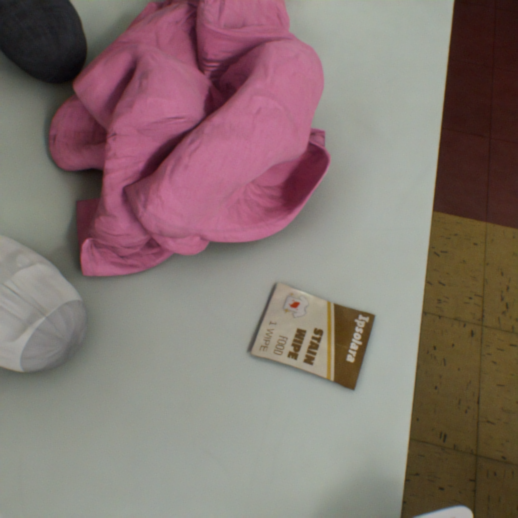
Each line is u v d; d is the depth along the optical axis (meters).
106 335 0.413
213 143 0.390
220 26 0.460
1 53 0.556
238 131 0.392
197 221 0.407
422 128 0.529
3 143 0.499
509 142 1.688
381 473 0.373
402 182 0.496
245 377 0.402
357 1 0.619
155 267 0.443
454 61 1.857
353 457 0.378
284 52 0.422
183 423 0.384
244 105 0.398
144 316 0.422
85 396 0.390
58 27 0.505
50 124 0.512
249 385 0.399
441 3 0.623
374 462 0.376
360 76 0.560
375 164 0.505
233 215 0.438
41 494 0.358
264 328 0.417
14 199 0.470
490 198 1.580
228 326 0.421
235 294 0.434
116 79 0.431
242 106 0.398
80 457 0.370
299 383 0.401
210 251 0.453
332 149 0.511
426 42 0.590
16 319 0.361
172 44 0.465
